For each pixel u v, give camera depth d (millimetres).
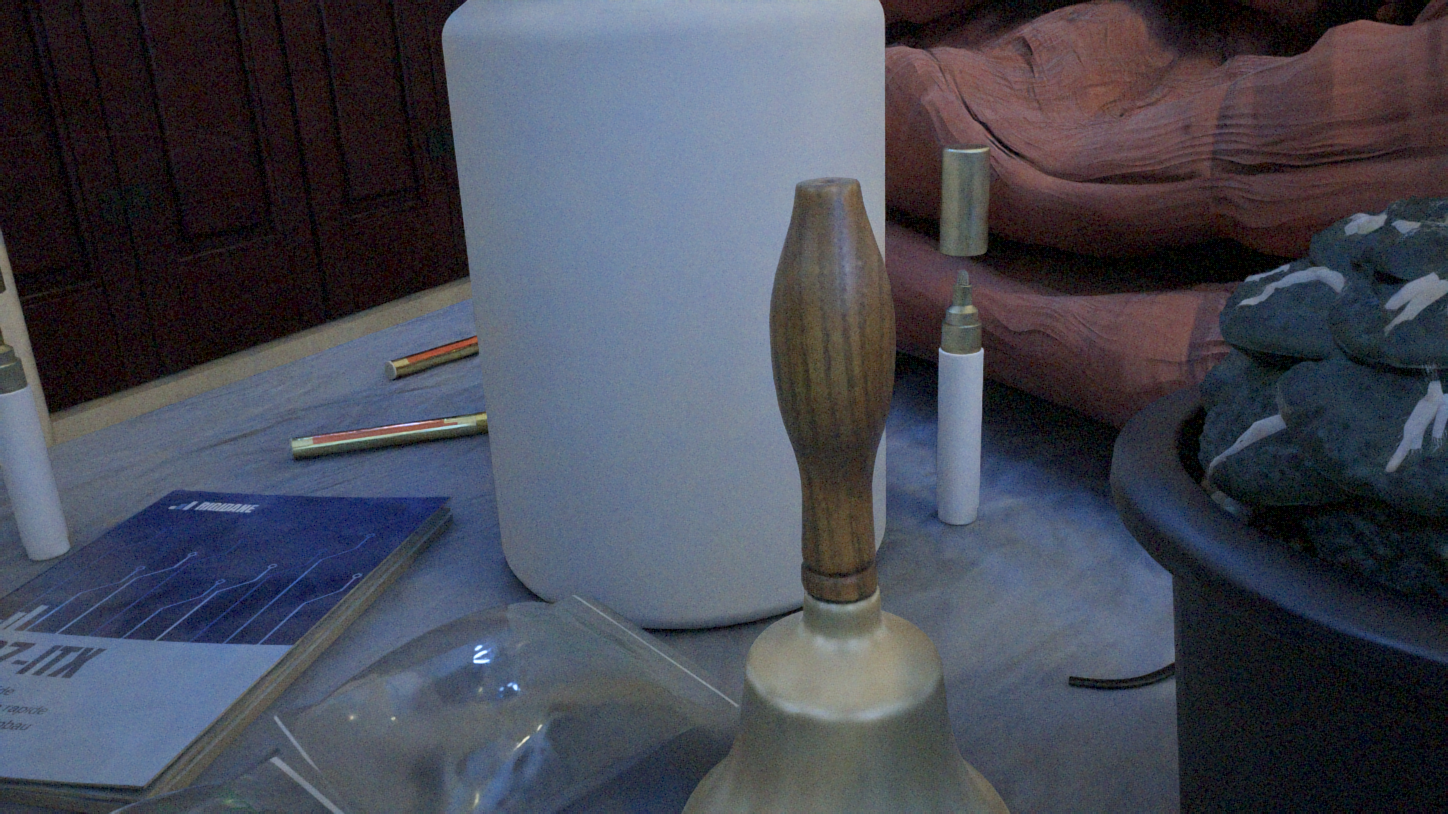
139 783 299
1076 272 554
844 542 246
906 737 248
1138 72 615
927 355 557
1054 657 353
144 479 519
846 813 248
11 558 451
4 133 929
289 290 1178
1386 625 159
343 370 656
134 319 1041
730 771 270
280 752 327
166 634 374
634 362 341
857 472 241
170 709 331
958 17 749
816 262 225
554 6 318
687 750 319
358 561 411
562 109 321
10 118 931
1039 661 351
